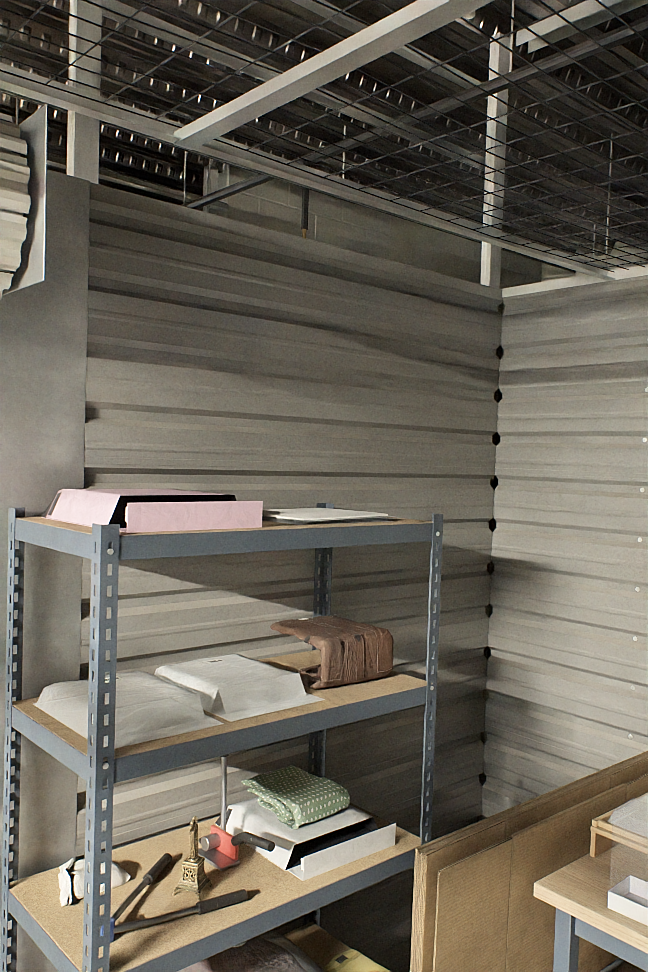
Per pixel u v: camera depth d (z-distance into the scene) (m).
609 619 2.558
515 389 2.833
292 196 4.604
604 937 1.781
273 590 2.288
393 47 1.155
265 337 2.199
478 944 1.797
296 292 2.263
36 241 1.489
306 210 3.121
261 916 1.701
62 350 1.835
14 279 1.571
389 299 2.501
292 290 2.253
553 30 2.807
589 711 2.611
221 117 1.421
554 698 2.707
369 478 2.509
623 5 2.613
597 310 2.587
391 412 2.531
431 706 2.017
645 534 2.477
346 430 2.437
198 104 3.535
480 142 3.842
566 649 2.671
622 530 2.526
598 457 2.585
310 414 2.318
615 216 5.149
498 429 2.878
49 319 1.812
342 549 2.425
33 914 1.669
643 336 2.491
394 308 2.514
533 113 3.576
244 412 2.169
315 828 1.976
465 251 5.602
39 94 1.352
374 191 1.888
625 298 2.519
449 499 2.734
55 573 1.851
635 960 1.728
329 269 2.362
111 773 1.456
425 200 4.903
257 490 2.211
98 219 1.895
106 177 3.867
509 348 2.863
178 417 2.061
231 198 4.339
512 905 1.873
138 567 1.988
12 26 2.996
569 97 3.344
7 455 1.767
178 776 2.115
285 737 1.718
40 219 1.475
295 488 2.301
